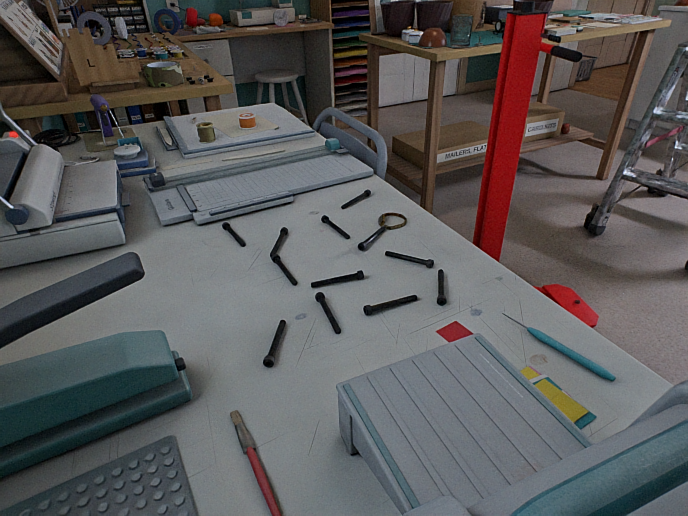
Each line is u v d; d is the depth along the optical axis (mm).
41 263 731
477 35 2082
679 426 208
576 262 1996
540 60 4046
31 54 1298
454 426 381
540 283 1879
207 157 1099
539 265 1985
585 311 1586
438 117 1970
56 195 786
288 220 828
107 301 646
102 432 455
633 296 1796
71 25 1800
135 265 415
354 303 626
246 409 485
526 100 1156
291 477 421
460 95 4312
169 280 683
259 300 637
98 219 731
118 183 882
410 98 4133
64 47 1667
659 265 1962
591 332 568
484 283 656
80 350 459
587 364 515
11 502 413
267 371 528
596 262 1992
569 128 2671
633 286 1848
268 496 400
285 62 3450
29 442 436
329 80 3200
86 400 436
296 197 906
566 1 2613
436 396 406
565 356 536
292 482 418
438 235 770
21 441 438
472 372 428
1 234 688
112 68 1393
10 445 435
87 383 428
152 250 755
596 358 533
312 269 697
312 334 577
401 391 412
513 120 1178
